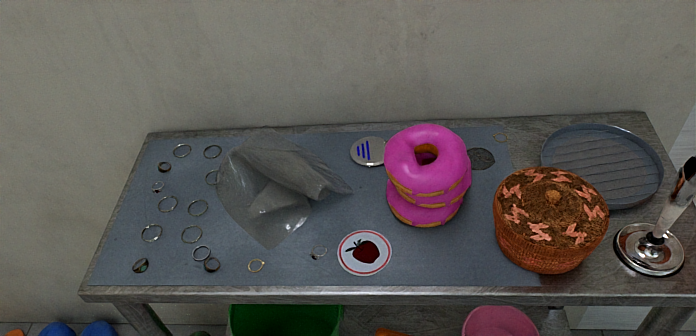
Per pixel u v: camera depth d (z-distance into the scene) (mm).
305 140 817
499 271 617
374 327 1155
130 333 1464
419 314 1163
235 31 728
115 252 710
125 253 706
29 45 773
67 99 849
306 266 656
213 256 685
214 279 660
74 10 722
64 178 1006
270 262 667
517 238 573
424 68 752
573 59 723
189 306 1378
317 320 1180
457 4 673
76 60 787
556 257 563
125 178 992
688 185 510
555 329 1102
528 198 595
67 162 969
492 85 766
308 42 733
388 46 729
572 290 590
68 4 715
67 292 1369
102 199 1048
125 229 736
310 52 746
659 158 686
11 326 1529
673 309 627
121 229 737
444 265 632
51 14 729
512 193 607
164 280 668
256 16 708
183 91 818
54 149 944
